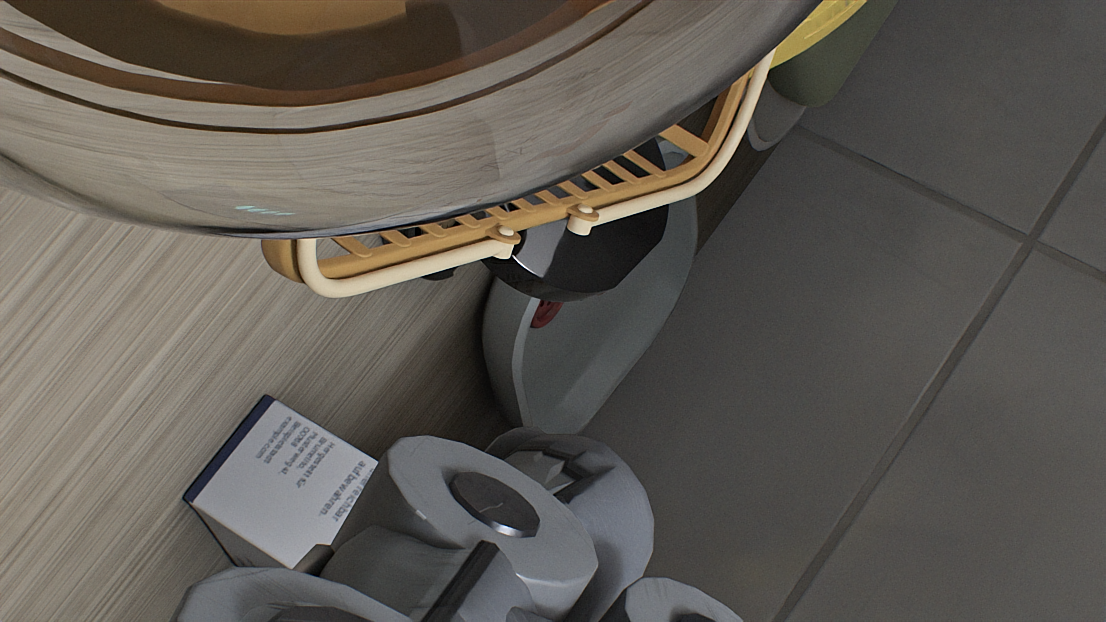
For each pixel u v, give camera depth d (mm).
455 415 604
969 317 684
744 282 706
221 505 488
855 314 692
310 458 491
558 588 142
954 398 670
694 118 652
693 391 688
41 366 419
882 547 648
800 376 684
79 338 426
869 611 637
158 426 469
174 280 446
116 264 425
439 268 367
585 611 157
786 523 658
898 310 690
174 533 497
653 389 691
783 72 649
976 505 649
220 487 491
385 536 141
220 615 110
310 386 521
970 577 637
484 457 154
